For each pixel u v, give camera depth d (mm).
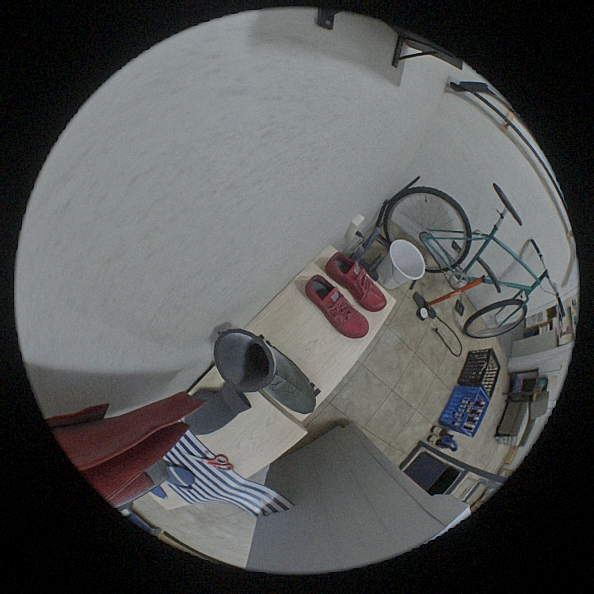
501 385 701
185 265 168
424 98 192
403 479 201
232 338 316
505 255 544
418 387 826
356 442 527
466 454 476
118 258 88
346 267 557
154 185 81
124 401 168
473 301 1025
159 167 74
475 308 1030
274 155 151
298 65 57
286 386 348
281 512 239
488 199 472
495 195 405
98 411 54
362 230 1085
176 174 90
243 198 171
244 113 86
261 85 67
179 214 120
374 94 132
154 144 56
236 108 77
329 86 95
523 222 283
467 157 418
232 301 330
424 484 304
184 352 291
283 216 263
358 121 182
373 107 164
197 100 50
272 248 314
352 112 155
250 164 140
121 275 98
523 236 326
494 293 773
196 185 113
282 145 146
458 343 922
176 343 247
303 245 430
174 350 254
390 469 274
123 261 94
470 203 618
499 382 723
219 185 133
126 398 172
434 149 568
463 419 503
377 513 121
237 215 184
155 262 129
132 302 125
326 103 120
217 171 119
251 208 193
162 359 233
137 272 115
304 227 356
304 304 536
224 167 121
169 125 53
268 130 117
